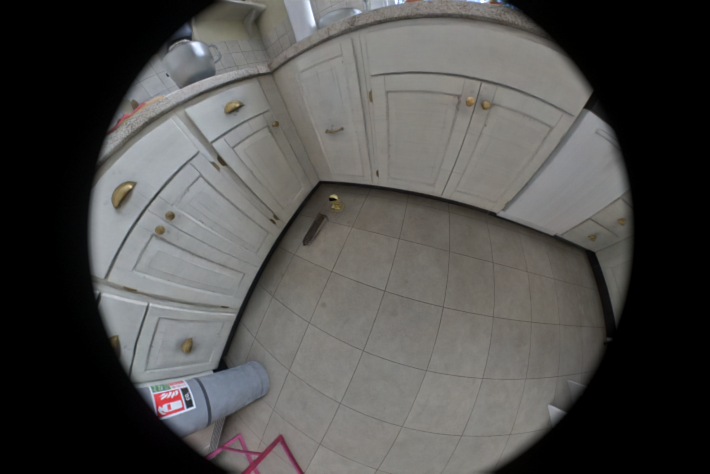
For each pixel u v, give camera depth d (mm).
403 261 624
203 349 257
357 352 433
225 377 216
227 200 384
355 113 436
